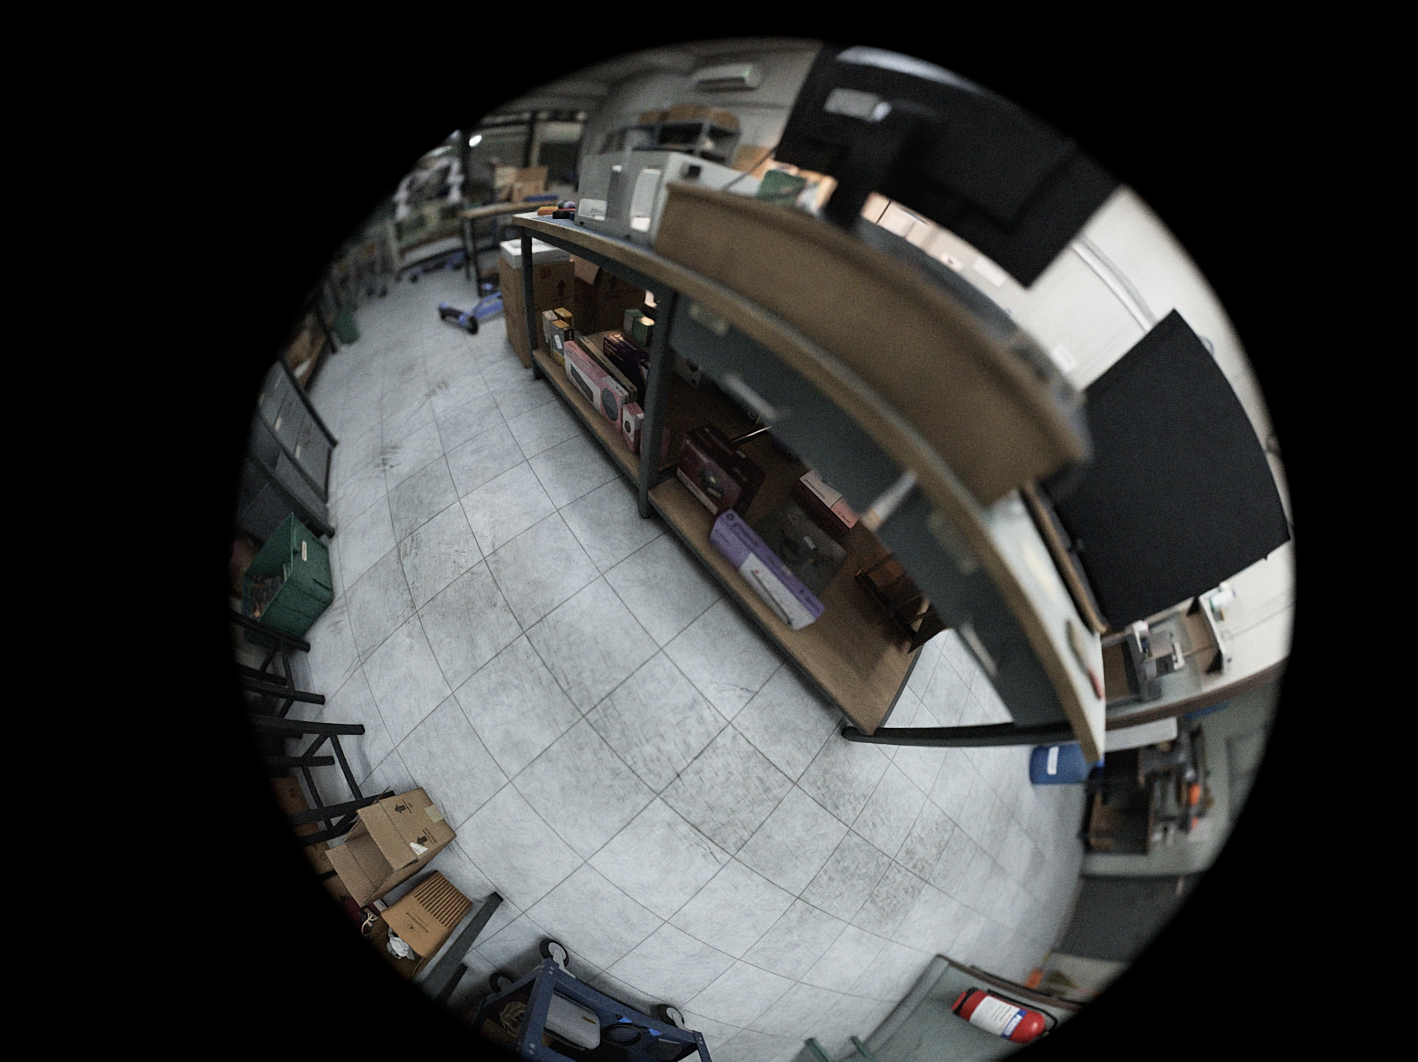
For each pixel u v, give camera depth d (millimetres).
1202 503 136
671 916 497
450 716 501
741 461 752
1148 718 638
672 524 842
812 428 364
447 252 1277
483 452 808
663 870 562
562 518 856
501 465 824
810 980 463
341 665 335
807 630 838
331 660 312
